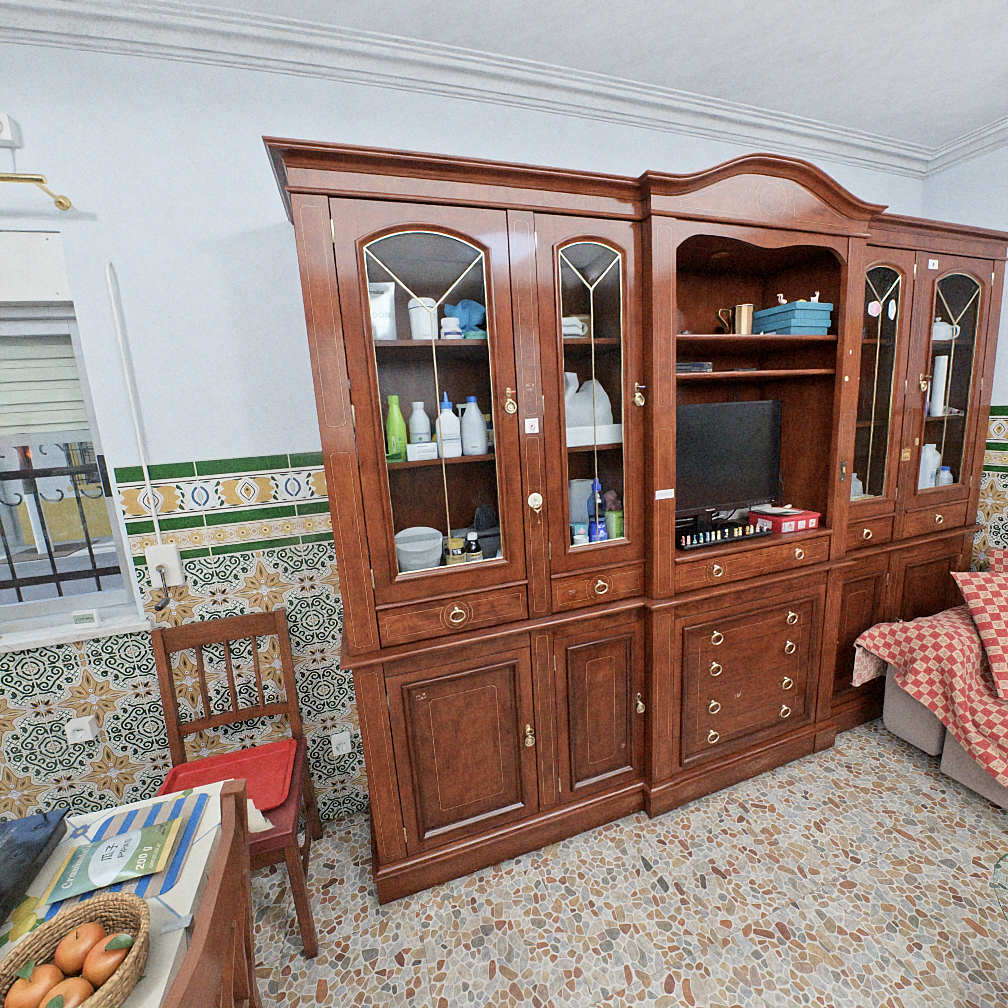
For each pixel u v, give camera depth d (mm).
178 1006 472
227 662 1504
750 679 1773
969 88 1688
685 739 1707
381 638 1318
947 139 2041
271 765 1444
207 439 1449
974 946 1196
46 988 591
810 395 1871
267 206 1401
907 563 2045
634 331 1422
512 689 1484
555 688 1536
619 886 1450
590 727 1616
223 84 1315
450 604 1369
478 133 1562
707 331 1968
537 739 1540
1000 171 1978
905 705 1795
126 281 1318
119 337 1312
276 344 1469
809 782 1798
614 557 1529
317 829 1668
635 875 1482
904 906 1317
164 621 1481
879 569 1986
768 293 2000
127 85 1245
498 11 1285
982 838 1499
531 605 1452
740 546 1638
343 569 1249
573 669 1549
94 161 1249
